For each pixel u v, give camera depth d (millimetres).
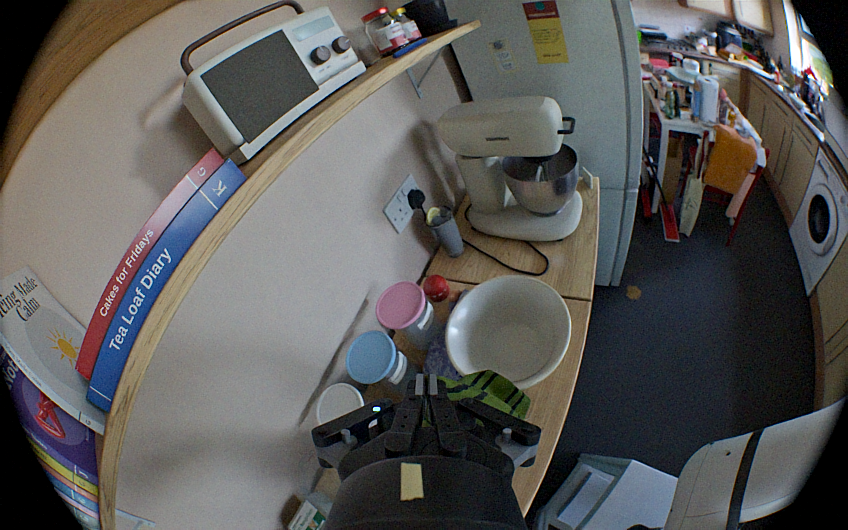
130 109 182
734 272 990
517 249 735
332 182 529
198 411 303
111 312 107
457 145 663
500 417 138
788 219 761
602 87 646
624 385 1041
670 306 1145
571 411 1088
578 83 678
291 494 440
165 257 149
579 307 560
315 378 526
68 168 110
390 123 646
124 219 212
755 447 73
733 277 981
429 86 762
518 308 586
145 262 133
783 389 392
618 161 820
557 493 765
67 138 94
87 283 159
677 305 1124
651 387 959
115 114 162
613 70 581
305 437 496
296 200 465
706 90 756
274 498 398
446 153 880
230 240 367
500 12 592
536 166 754
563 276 626
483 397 255
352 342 614
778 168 799
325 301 543
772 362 545
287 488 434
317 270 521
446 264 802
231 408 359
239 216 198
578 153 884
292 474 453
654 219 1511
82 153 128
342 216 562
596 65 599
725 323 888
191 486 243
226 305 366
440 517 51
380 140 626
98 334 93
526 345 554
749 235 1016
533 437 116
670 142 1376
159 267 144
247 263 396
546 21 558
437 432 124
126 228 216
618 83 605
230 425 351
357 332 626
